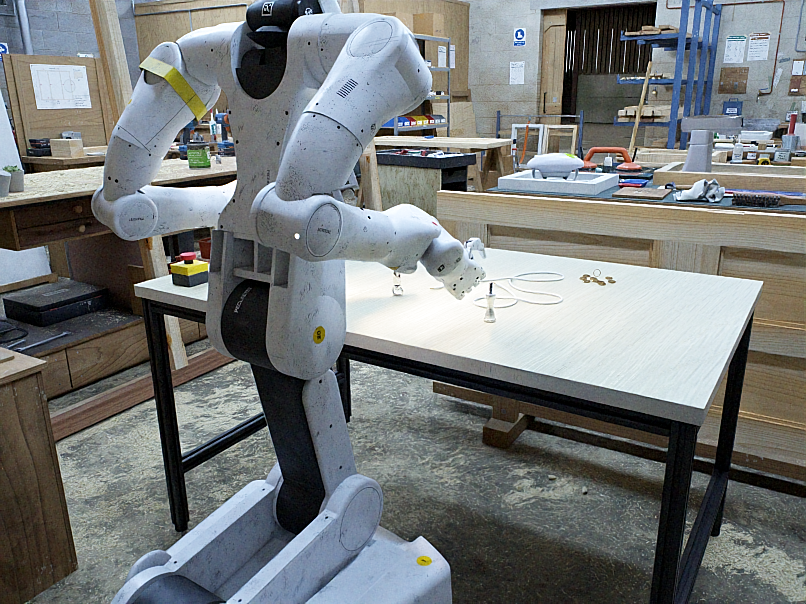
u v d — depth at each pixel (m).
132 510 2.093
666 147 7.182
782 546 1.896
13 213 2.632
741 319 1.449
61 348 2.821
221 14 8.369
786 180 2.557
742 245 2.036
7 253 4.450
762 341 2.079
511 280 1.770
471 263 1.276
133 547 1.921
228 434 2.118
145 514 2.070
